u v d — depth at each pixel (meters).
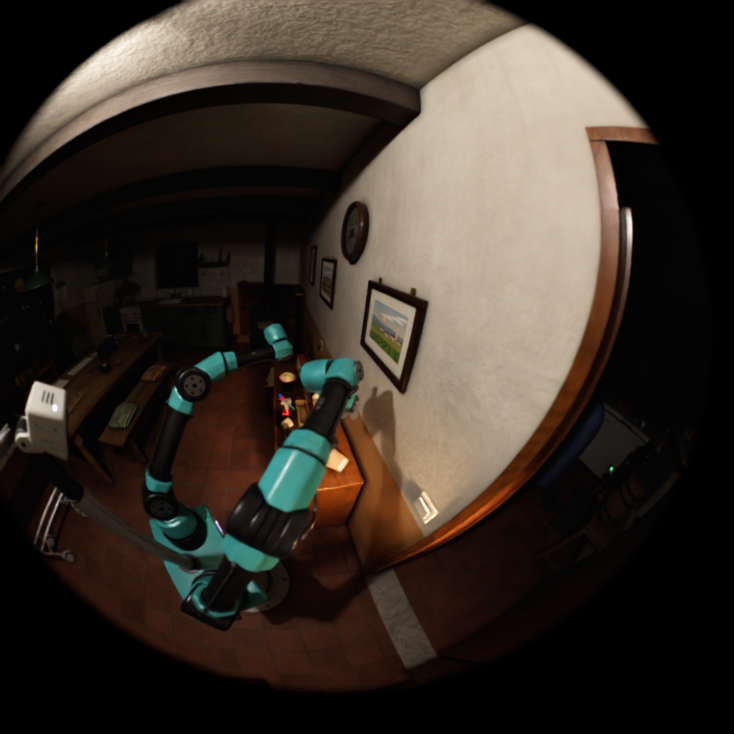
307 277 2.838
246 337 4.104
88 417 0.842
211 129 0.555
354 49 0.182
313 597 0.562
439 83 0.247
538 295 0.226
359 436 0.959
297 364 1.645
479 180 0.287
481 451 0.312
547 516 0.788
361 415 0.942
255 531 0.188
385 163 0.635
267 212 2.782
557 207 0.160
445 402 0.434
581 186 0.107
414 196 0.507
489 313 0.325
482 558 0.687
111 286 2.817
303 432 0.323
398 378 0.625
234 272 3.675
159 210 1.601
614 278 0.100
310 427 0.340
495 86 0.127
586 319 0.151
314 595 0.577
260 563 0.174
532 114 0.109
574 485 0.937
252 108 0.465
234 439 1.822
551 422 0.185
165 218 2.329
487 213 0.294
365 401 0.899
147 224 2.284
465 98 0.212
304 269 3.228
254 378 2.896
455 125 0.283
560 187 0.141
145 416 1.535
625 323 1.067
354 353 1.040
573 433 0.986
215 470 1.431
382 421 0.737
